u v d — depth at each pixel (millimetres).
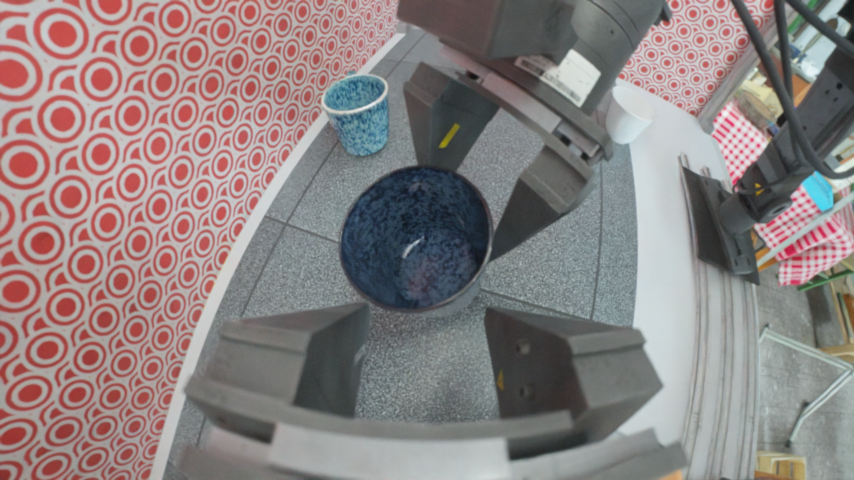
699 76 410
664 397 253
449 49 136
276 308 323
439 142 174
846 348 617
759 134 613
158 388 239
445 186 193
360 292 161
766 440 671
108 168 152
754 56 279
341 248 174
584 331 69
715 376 250
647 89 523
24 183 83
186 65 195
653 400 254
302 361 58
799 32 1359
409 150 422
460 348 302
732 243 303
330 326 79
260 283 337
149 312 228
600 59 103
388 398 279
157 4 132
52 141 96
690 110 494
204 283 319
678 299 309
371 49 542
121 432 174
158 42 153
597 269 334
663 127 466
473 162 409
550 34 72
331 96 363
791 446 610
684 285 317
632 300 313
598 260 339
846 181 429
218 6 192
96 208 148
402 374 291
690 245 344
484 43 63
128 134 162
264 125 353
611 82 115
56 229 113
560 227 361
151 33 141
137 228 200
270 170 401
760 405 768
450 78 137
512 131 437
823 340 825
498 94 121
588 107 121
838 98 88
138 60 142
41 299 104
